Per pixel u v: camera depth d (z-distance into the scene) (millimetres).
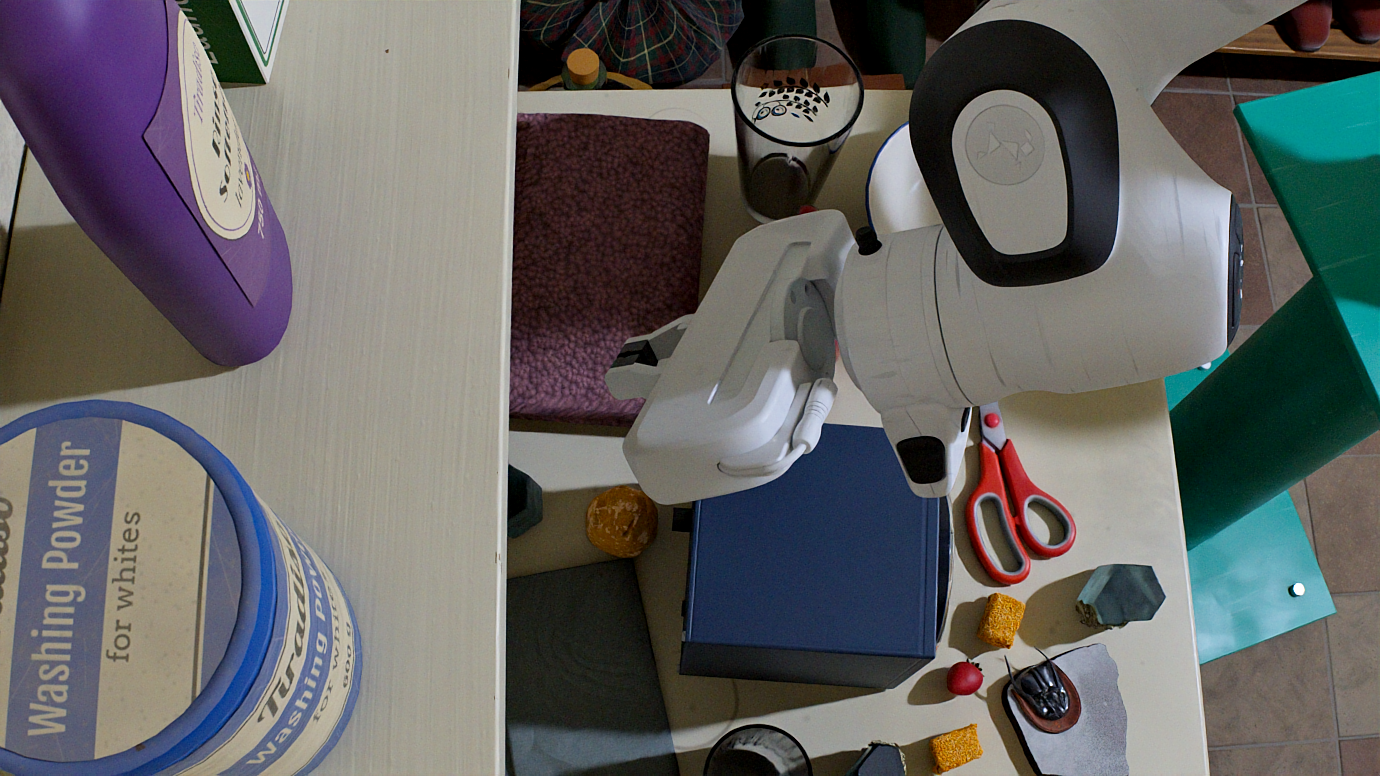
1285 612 1782
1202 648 1765
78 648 319
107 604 323
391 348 487
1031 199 545
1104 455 972
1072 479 966
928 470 663
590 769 885
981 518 955
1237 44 1921
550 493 957
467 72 525
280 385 482
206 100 374
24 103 309
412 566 462
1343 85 1048
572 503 955
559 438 970
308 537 464
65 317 490
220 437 475
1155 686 917
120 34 315
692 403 636
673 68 1947
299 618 364
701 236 995
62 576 325
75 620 322
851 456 819
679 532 949
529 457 965
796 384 636
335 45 529
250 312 446
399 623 455
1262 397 1294
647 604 932
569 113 1007
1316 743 1736
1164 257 550
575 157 996
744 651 798
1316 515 1840
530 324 955
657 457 622
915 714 910
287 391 481
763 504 809
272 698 354
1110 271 559
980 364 602
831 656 794
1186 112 2051
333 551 463
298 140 515
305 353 486
